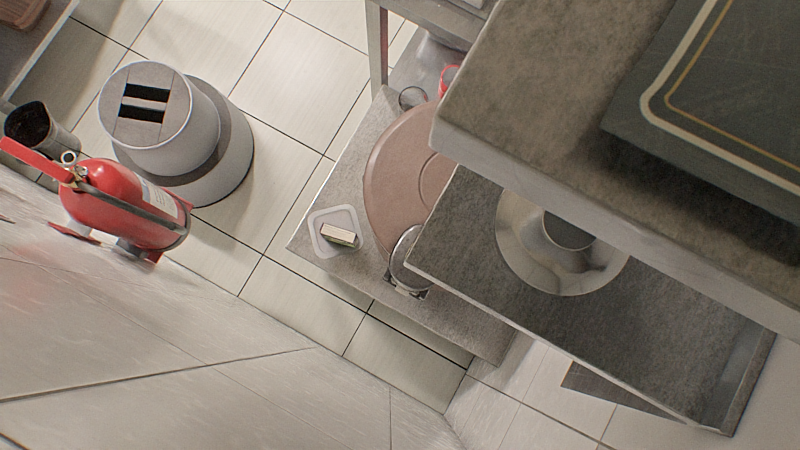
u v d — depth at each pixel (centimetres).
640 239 17.3
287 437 56.3
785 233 16.4
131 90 171.8
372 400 120.2
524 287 50.1
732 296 17.7
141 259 139.9
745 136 15.1
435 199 113.0
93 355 48.1
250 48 203.8
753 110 14.9
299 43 204.4
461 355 186.3
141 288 96.4
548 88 17.0
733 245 16.3
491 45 17.2
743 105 14.9
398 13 117.8
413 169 114.2
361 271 144.4
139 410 41.6
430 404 183.5
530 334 50.9
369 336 186.9
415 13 114.5
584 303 49.9
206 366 66.8
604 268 43.7
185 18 205.4
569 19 17.4
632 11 17.5
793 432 39.7
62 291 64.0
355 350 186.1
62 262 80.6
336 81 202.1
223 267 190.1
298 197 194.7
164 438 39.1
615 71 17.1
